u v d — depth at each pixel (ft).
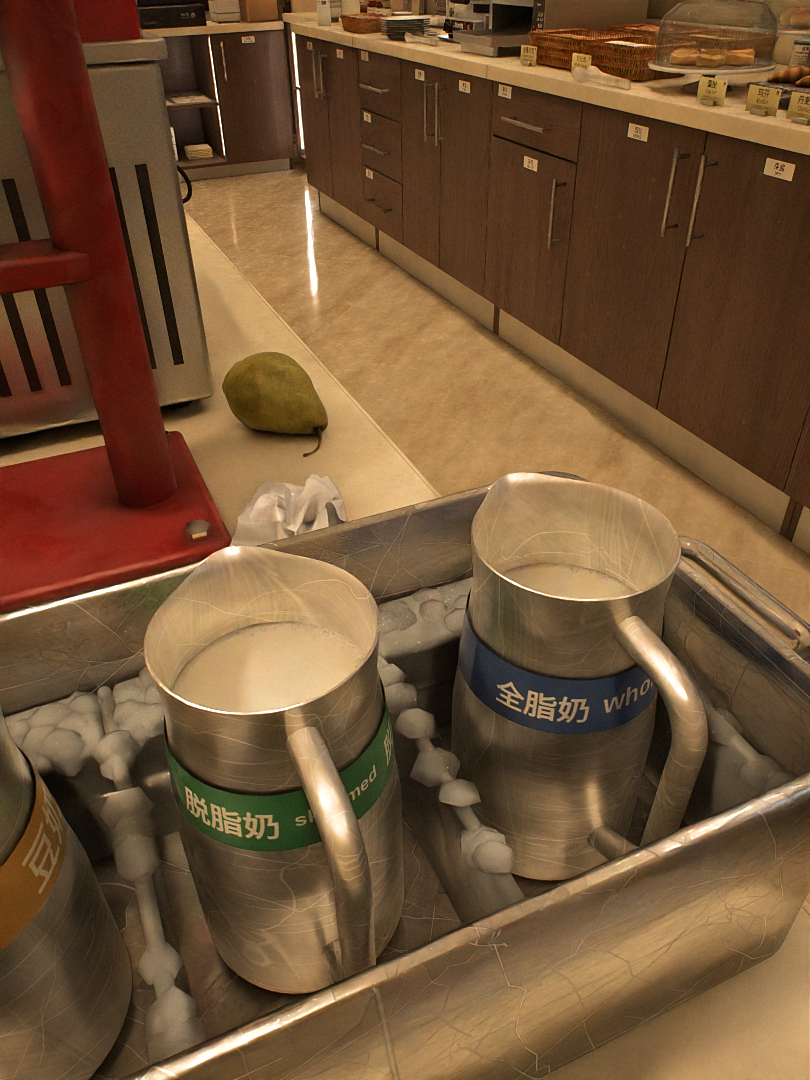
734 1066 0.954
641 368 7.558
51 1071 0.864
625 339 7.664
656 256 6.992
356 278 12.145
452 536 1.252
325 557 1.174
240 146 17.269
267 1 16.154
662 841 0.749
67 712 1.090
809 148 5.321
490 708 0.969
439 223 10.531
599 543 1.043
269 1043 0.629
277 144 17.540
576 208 7.836
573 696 0.906
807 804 0.807
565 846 1.055
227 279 3.233
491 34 9.617
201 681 0.883
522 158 8.448
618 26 8.694
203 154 17.551
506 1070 0.873
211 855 0.860
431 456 7.923
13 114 1.748
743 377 6.438
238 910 0.895
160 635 0.836
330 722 0.765
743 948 0.972
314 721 0.749
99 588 1.063
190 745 0.784
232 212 15.292
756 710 1.007
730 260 6.255
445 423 8.455
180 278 2.071
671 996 0.961
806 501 6.178
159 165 1.913
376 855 0.906
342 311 11.077
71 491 1.886
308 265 12.685
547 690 0.909
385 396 8.987
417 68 10.009
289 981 0.972
